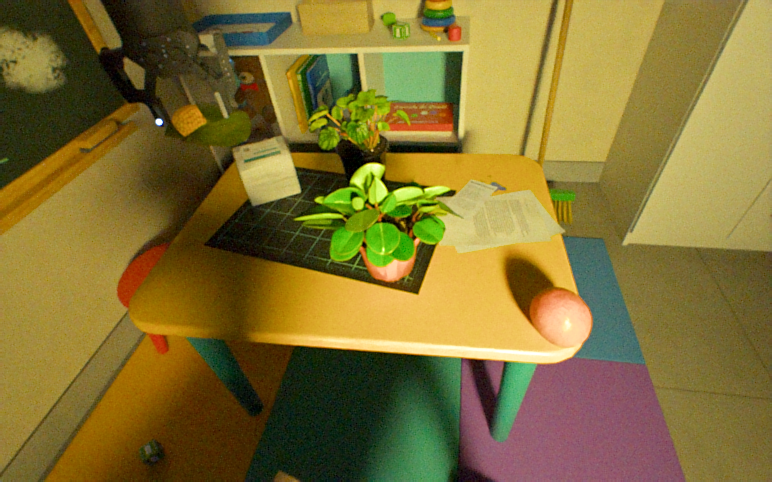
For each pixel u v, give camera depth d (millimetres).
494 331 584
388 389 1045
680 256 1325
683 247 1354
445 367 1079
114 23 403
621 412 961
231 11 1406
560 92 1423
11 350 879
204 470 930
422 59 1408
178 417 1029
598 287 1242
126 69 1135
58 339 984
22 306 896
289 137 1409
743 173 1106
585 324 517
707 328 1121
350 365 1104
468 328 591
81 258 1032
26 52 860
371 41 1167
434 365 1086
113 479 930
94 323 1081
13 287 875
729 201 1174
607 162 1560
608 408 970
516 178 862
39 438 944
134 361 1162
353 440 956
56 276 969
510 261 684
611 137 1511
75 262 1016
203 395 1069
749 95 963
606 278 1266
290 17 1337
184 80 1297
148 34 405
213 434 990
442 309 620
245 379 921
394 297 644
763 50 893
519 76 1406
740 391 987
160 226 1303
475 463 901
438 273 676
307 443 959
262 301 658
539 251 697
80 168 935
